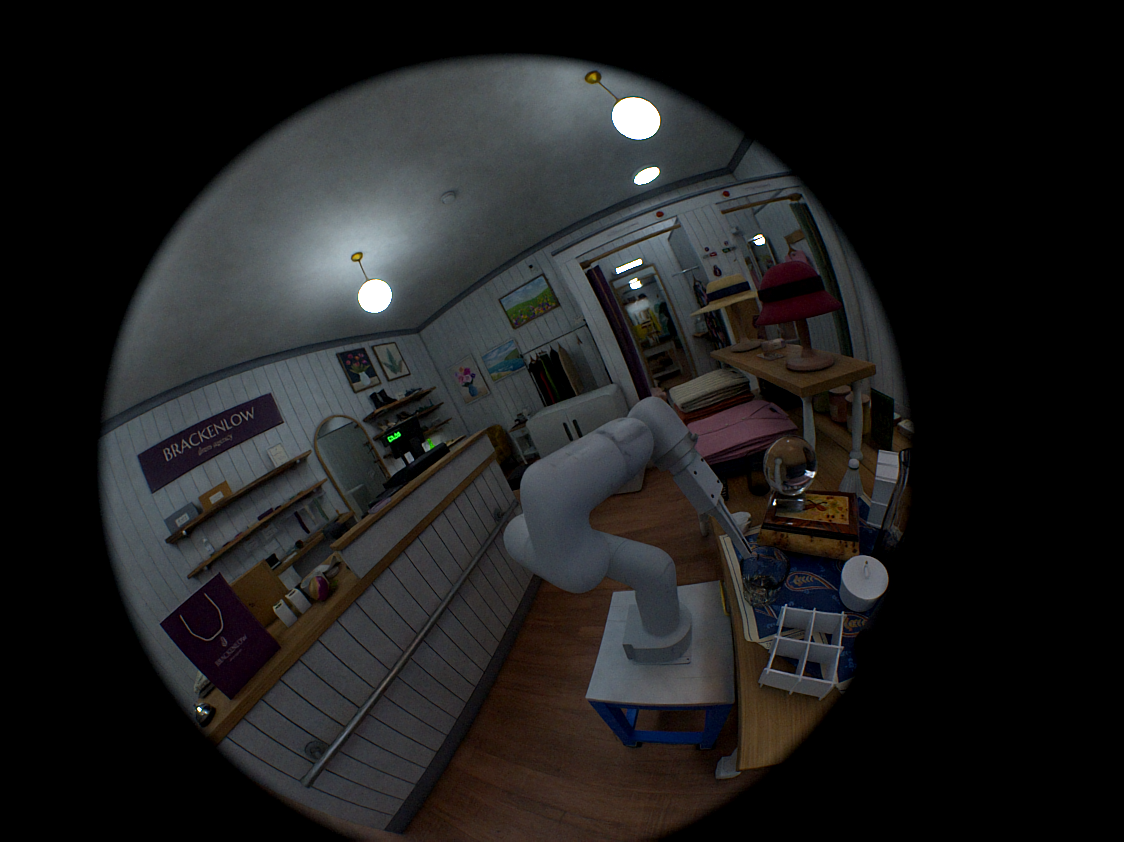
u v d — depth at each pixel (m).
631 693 0.391
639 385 2.218
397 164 0.917
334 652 0.647
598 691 0.430
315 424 2.519
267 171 0.490
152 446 1.046
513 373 3.892
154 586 0.845
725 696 0.278
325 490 2.472
